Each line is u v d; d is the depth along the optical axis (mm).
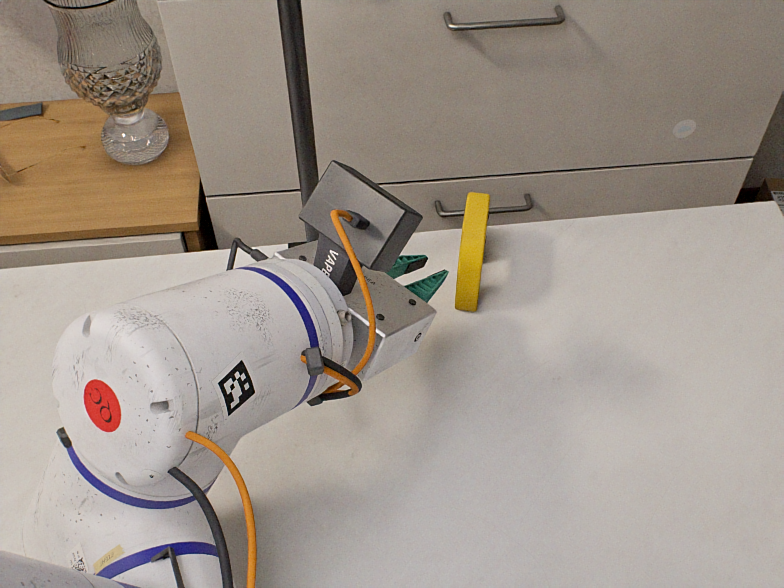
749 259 849
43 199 1337
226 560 412
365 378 589
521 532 666
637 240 867
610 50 1171
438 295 823
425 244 867
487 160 1309
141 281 838
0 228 1296
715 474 697
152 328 431
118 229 1298
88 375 443
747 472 698
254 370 469
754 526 667
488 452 712
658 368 765
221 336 456
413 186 1338
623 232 875
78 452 480
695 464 703
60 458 498
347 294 588
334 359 536
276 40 1108
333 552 657
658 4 1121
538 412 737
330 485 694
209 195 1311
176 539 487
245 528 671
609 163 1339
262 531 669
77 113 1475
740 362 768
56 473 502
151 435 426
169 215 1311
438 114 1230
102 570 469
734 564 648
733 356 773
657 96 1243
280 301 504
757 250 857
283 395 498
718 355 774
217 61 1125
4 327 803
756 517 672
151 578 465
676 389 750
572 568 647
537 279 835
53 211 1319
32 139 1431
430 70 1168
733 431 722
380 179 1319
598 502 682
